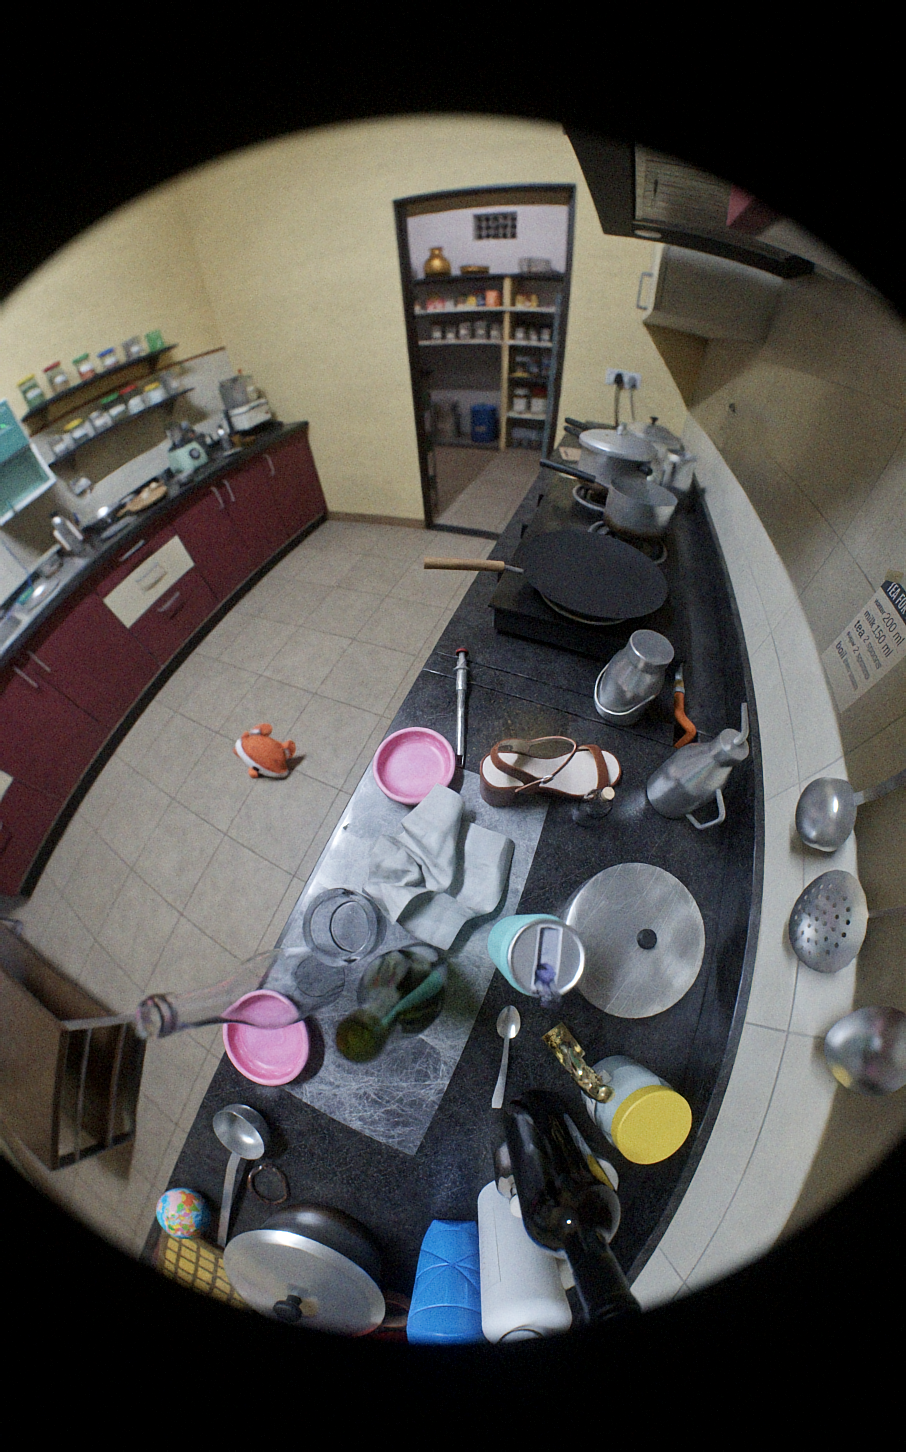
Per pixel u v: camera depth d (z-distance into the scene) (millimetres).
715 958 357
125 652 1496
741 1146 161
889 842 186
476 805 504
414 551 2338
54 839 1301
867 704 251
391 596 2081
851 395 226
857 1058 105
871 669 249
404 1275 161
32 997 612
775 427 464
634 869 393
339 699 1692
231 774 1506
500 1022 353
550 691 603
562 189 547
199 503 1585
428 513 2418
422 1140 279
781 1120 146
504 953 265
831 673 318
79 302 607
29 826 1127
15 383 615
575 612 583
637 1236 152
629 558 610
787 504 442
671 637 557
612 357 1155
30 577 1164
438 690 616
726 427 738
